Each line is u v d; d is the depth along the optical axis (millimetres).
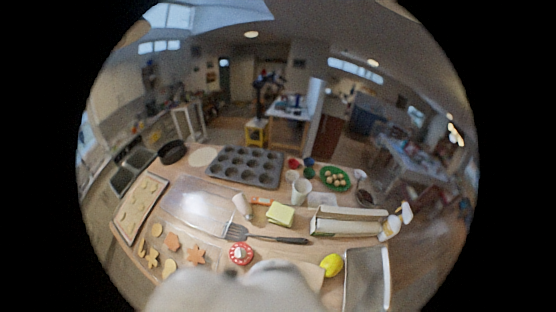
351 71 3796
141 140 1143
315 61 2832
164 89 1544
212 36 1960
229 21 1367
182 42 1406
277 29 1925
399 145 1658
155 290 442
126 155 898
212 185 587
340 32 1426
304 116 1843
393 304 405
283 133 2954
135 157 789
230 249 360
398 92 3516
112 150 685
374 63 2483
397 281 642
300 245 416
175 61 1378
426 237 954
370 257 352
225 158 737
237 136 2714
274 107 2053
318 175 701
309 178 669
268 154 762
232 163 689
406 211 302
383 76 3362
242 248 360
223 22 1370
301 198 497
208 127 3020
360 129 3404
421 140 3920
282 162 707
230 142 2518
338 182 623
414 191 1216
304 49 2635
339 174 675
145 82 1026
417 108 3524
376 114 2924
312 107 1882
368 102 3125
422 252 788
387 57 1571
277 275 81
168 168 633
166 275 216
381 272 287
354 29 1075
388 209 1514
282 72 4331
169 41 1109
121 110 824
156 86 1376
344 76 3985
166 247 314
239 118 3510
